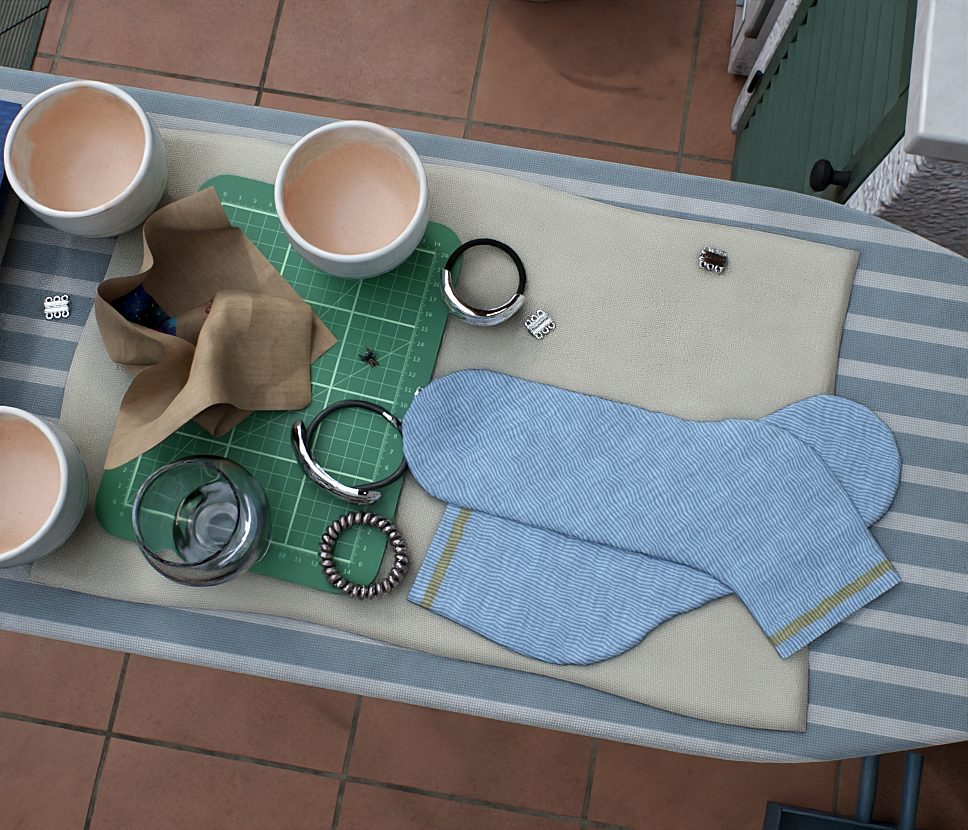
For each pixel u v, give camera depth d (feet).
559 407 2.118
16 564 1.902
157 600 2.055
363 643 2.039
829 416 2.106
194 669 4.840
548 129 5.386
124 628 2.049
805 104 3.829
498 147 2.257
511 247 2.200
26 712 4.808
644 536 2.051
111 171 2.175
